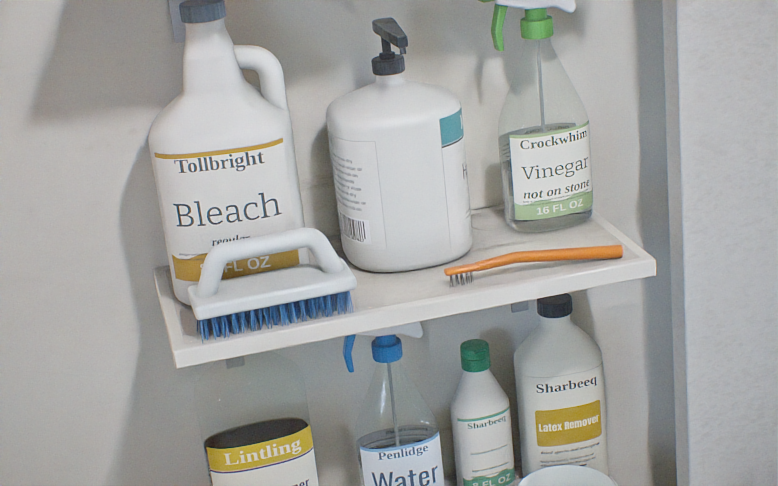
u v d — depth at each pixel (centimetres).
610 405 163.1
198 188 127.2
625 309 159.2
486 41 144.6
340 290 126.2
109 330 145.4
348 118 131.0
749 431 148.1
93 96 136.9
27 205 139.0
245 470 142.2
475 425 150.1
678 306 142.8
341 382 153.8
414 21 142.0
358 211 133.5
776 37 133.3
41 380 145.5
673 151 136.9
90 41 135.1
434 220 133.6
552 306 147.5
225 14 128.0
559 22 145.7
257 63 129.1
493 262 130.3
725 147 136.0
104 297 144.1
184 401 150.1
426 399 157.0
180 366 124.3
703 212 137.9
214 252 124.4
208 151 126.0
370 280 134.4
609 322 159.3
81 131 137.8
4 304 141.8
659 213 156.1
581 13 146.0
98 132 138.2
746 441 148.4
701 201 137.4
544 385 148.8
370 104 131.7
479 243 140.7
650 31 148.5
